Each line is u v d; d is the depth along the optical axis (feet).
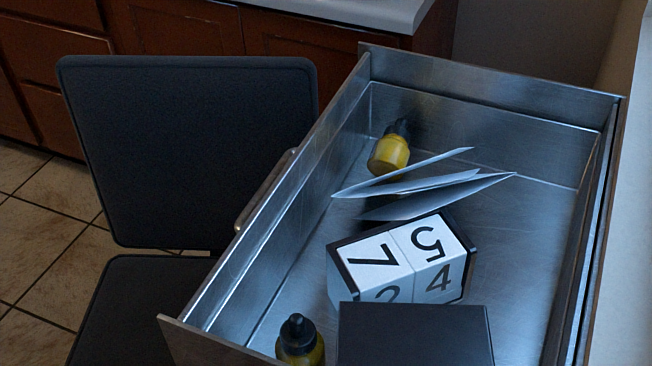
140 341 3.665
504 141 2.635
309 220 2.445
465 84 2.562
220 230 3.901
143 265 4.069
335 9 3.858
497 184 2.685
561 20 4.850
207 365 1.770
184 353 1.782
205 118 3.375
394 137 2.672
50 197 6.703
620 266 1.674
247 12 4.270
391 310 1.907
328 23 4.067
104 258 6.067
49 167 7.051
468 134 2.690
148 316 3.766
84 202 6.630
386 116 2.816
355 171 2.776
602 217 1.892
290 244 2.315
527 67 5.240
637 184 1.892
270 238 2.114
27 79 6.051
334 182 2.617
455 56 5.458
